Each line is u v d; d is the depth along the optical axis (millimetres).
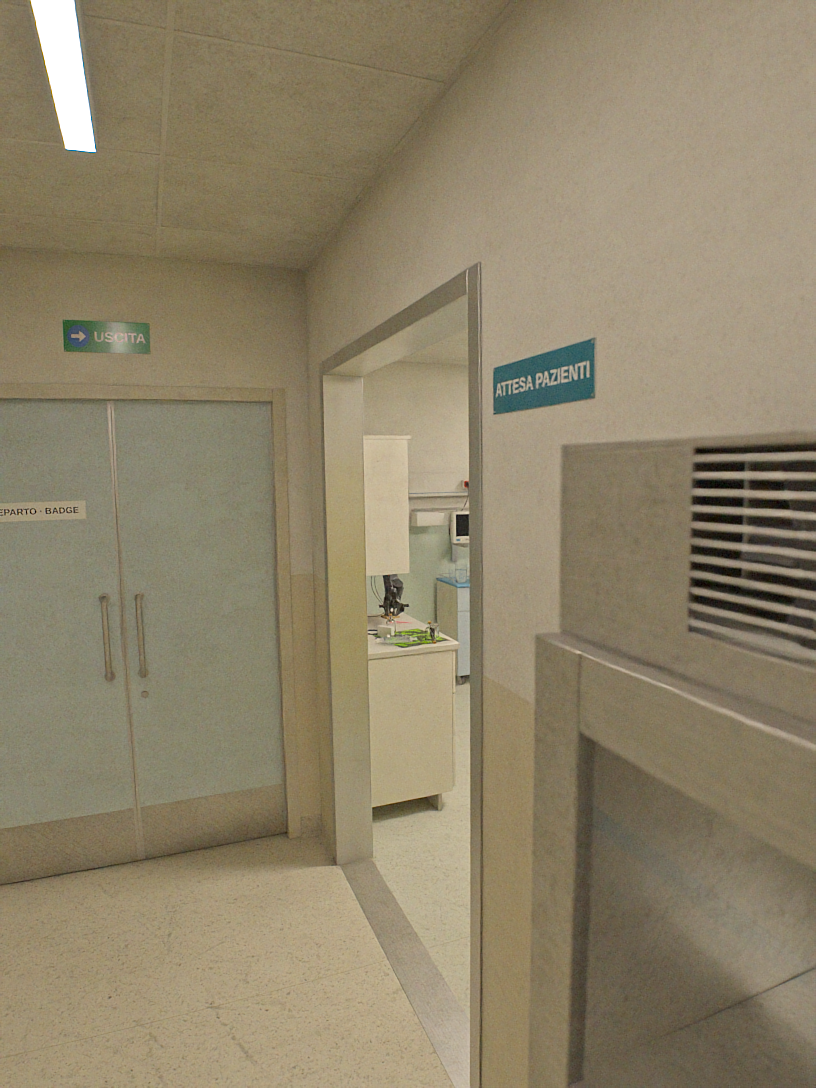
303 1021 2129
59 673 2859
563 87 1154
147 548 2949
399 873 2963
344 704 2970
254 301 2971
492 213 1417
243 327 2964
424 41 1388
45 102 1569
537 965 781
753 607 703
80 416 2799
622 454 648
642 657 635
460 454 5955
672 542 591
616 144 1036
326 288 2707
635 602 641
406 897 2789
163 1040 2043
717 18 833
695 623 572
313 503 3102
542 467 1293
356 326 2354
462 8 1282
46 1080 1879
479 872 1628
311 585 3189
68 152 1832
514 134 1315
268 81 1526
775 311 791
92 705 2921
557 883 733
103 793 2969
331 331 2666
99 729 2940
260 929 2588
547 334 1251
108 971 2344
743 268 830
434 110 1659
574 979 718
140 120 1679
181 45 1377
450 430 5898
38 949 2448
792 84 743
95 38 1336
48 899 2756
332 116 1694
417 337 2037
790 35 738
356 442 2881
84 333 2728
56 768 2887
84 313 2723
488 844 1591
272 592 3173
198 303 2885
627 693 610
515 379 1362
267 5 1261
